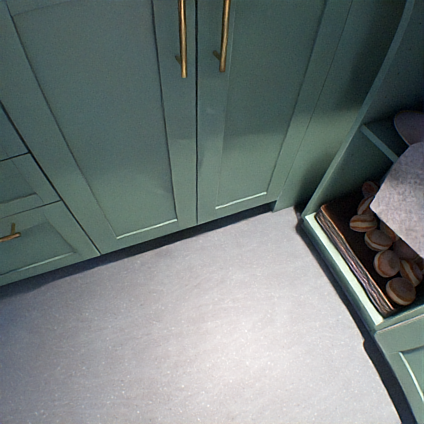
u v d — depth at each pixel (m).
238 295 0.872
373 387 0.693
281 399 0.686
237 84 0.520
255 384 0.711
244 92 0.543
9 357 0.711
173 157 0.611
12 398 0.639
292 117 0.652
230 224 1.041
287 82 0.561
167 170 0.650
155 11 0.348
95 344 0.760
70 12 0.310
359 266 0.759
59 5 0.296
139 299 0.852
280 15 0.424
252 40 0.450
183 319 0.819
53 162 0.491
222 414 0.662
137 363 0.736
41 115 0.407
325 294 0.878
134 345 0.766
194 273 0.914
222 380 0.717
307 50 0.507
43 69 0.357
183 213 0.821
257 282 0.901
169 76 0.445
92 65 0.385
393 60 0.444
